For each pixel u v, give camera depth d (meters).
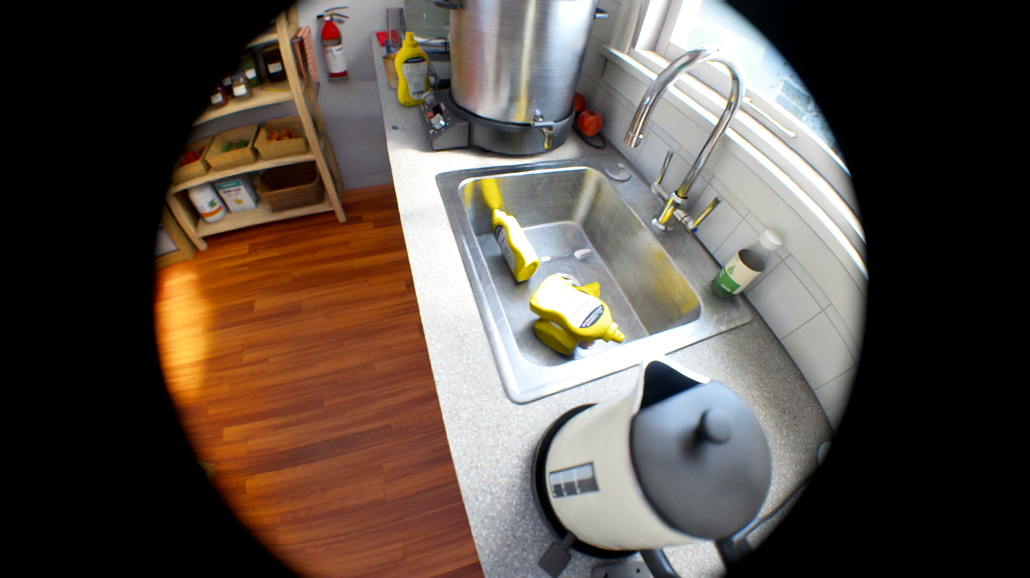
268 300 1.452
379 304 1.516
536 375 0.445
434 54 0.997
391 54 0.908
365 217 1.851
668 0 0.616
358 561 0.918
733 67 0.385
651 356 0.246
